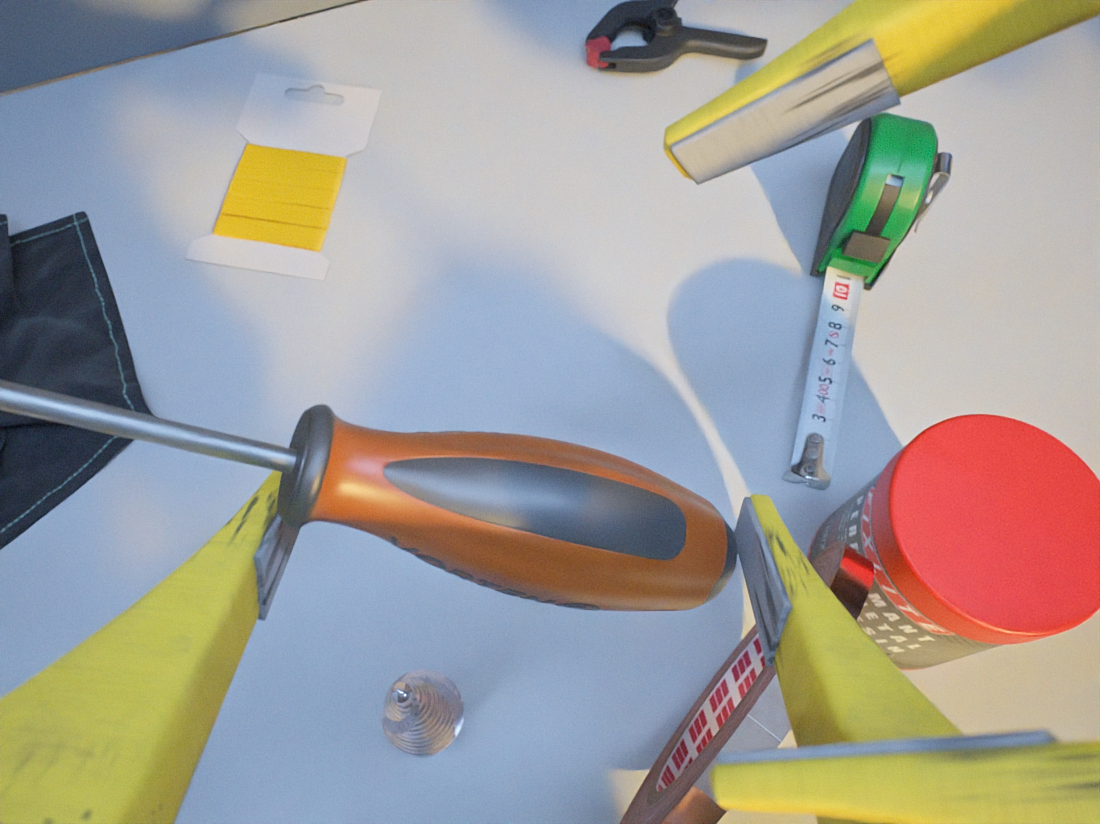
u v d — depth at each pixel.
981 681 0.358
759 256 0.438
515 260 0.434
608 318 0.422
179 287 0.423
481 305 0.423
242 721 0.345
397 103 0.472
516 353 0.413
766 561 0.136
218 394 0.401
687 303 0.426
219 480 0.385
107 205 0.442
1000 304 0.430
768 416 0.403
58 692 0.097
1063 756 0.068
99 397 0.376
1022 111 0.480
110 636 0.105
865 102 0.117
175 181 0.448
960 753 0.073
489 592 0.368
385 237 0.438
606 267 0.434
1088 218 0.452
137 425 0.115
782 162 0.462
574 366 0.411
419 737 0.293
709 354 0.415
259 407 0.399
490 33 0.494
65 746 0.091
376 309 0.421
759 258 0.438
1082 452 0.399
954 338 0.422
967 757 0.073
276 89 0.472
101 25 0.456
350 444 0.122
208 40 0.574
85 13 0.447
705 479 0.390
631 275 0.432
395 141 0.462
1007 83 0.488
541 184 0.453
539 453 0.132
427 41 0.491
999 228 0.449
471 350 0.413
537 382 0.407
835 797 0.078
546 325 0.420
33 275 0.422
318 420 0.121
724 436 0.399
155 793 0.093
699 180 0.130
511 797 0.336
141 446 0.390
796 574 0.131
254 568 0.124
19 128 0.460
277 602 0.364
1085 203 0.456
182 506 0.379
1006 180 0.461
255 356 0.409
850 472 0.393
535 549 0.127
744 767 0.084
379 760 0.340
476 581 0.133
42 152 0.454
